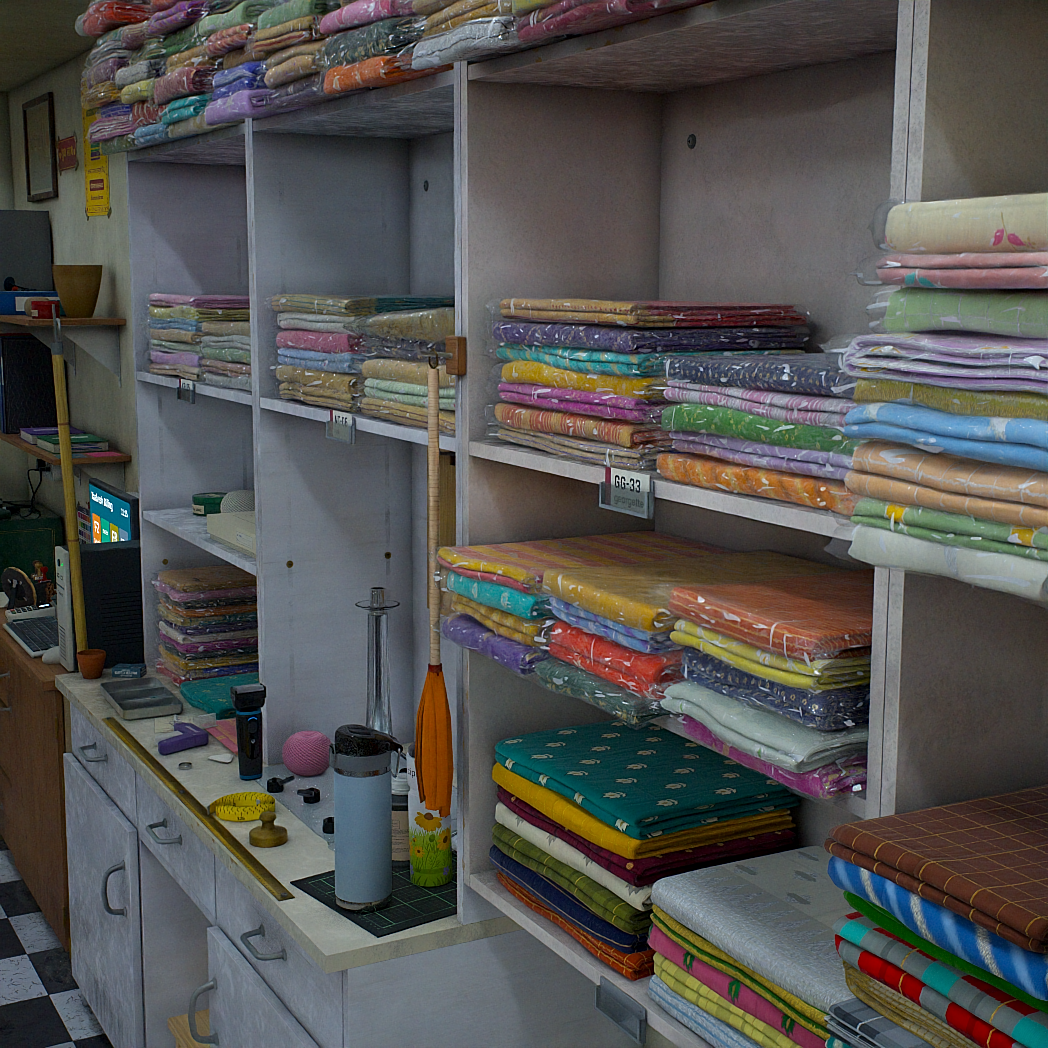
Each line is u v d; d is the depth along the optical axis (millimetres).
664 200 2092
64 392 3356
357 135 2711
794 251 1859
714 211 1994
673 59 1750
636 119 2065
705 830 1822
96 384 5025
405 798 2331
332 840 2451
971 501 1109
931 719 1344
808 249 1836
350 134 2692
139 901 3033
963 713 1362
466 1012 2156
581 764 1944
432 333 2145
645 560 1907
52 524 5566
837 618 1411
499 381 2021
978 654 1361
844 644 1360
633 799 1817
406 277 2825
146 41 2942
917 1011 1232
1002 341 1093
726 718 1447
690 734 1555
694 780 1889
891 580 1320
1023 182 1308
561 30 1562
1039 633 1393
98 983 3328
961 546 1130
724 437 1550
